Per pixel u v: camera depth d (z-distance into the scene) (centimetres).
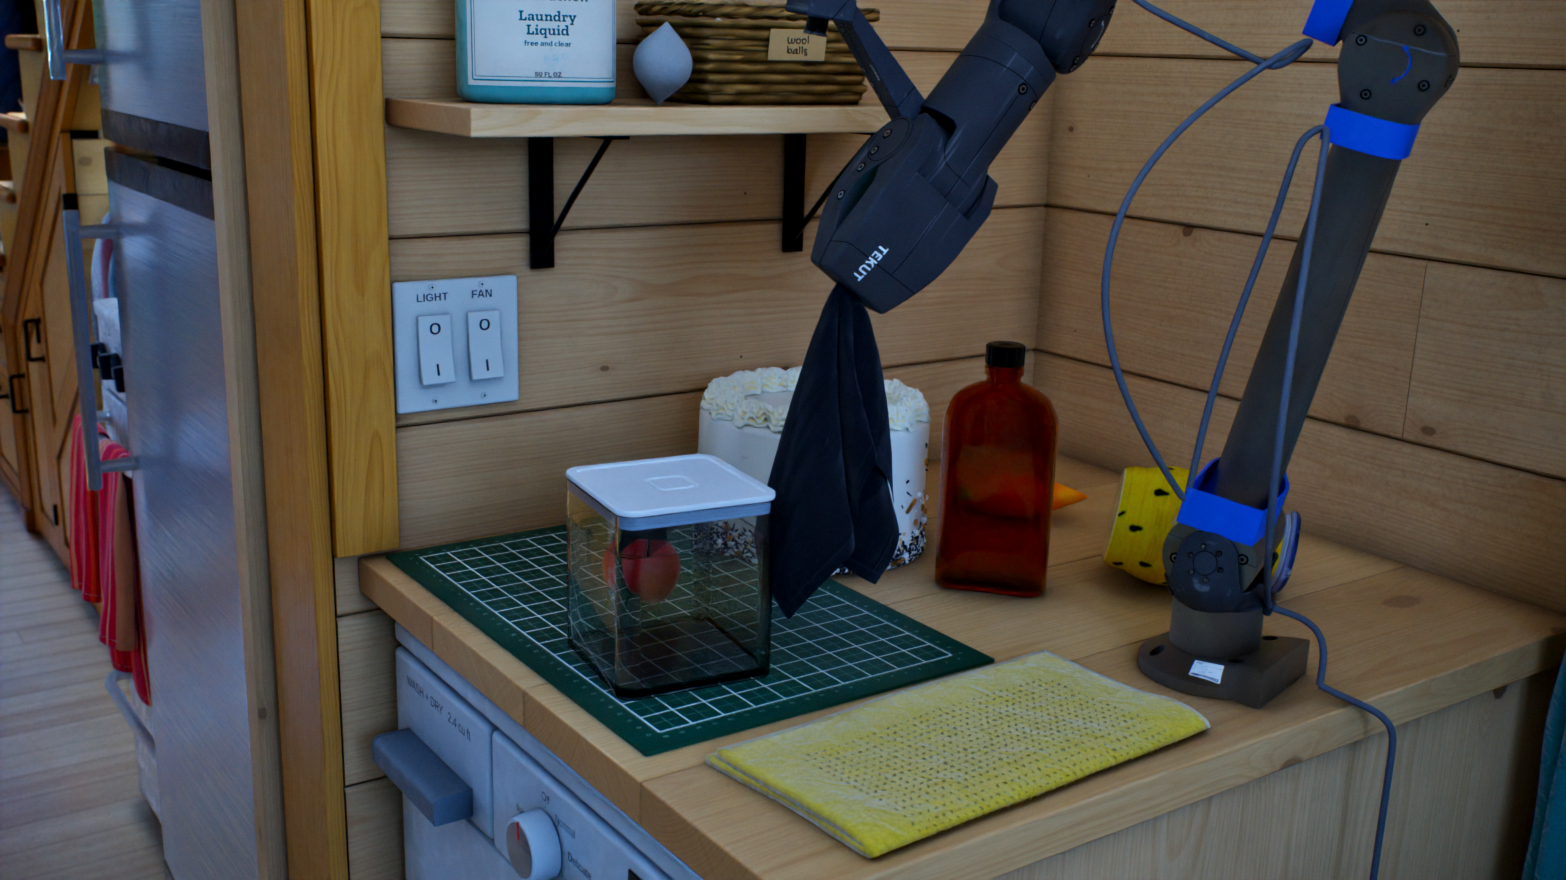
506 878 121.1
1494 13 126.0
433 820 122.1
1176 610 112.0
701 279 147.2
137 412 196.8
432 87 127.7
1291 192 144.3
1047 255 171.6
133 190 183.0
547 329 139.0
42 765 285.2
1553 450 126.6
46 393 376.4
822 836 88.5
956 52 159.0
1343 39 100.6
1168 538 107.9
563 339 140.2
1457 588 133.0
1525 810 129.9
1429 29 94.4
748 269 150.0
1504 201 127.3
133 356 194.5
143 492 200.0
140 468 199.8
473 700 121.5
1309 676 113.2
